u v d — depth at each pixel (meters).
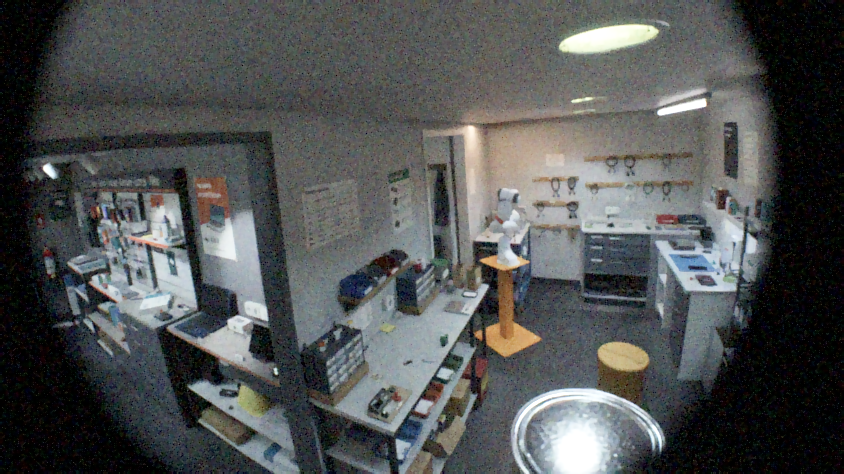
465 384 2.236
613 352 2.222
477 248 3.762
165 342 2.156
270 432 1.765
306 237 1.526
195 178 2.304
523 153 4.342
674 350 2.388
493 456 1.918
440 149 4.898
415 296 2.172
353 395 1.471
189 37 0.462
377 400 1.374
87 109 0.796
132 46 0.456
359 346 1.633
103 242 3.442
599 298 3.631
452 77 0.983
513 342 3.135
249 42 0.522
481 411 2.324
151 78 0.650
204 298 2.295
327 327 1.630
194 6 0.367
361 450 1.495
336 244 1.713
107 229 3.361
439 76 0.952
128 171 2.919
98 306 3.254
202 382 2.214
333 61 0.695
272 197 1.353
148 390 2.475
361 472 1.740
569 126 4.035
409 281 2.180
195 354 2.262
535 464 1.000
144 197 2.727
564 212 4.178
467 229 3.685
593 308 3.581
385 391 1.429
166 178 2.343
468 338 3.308
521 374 2.680
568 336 3.129
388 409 1.348
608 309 3.510
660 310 3.138
